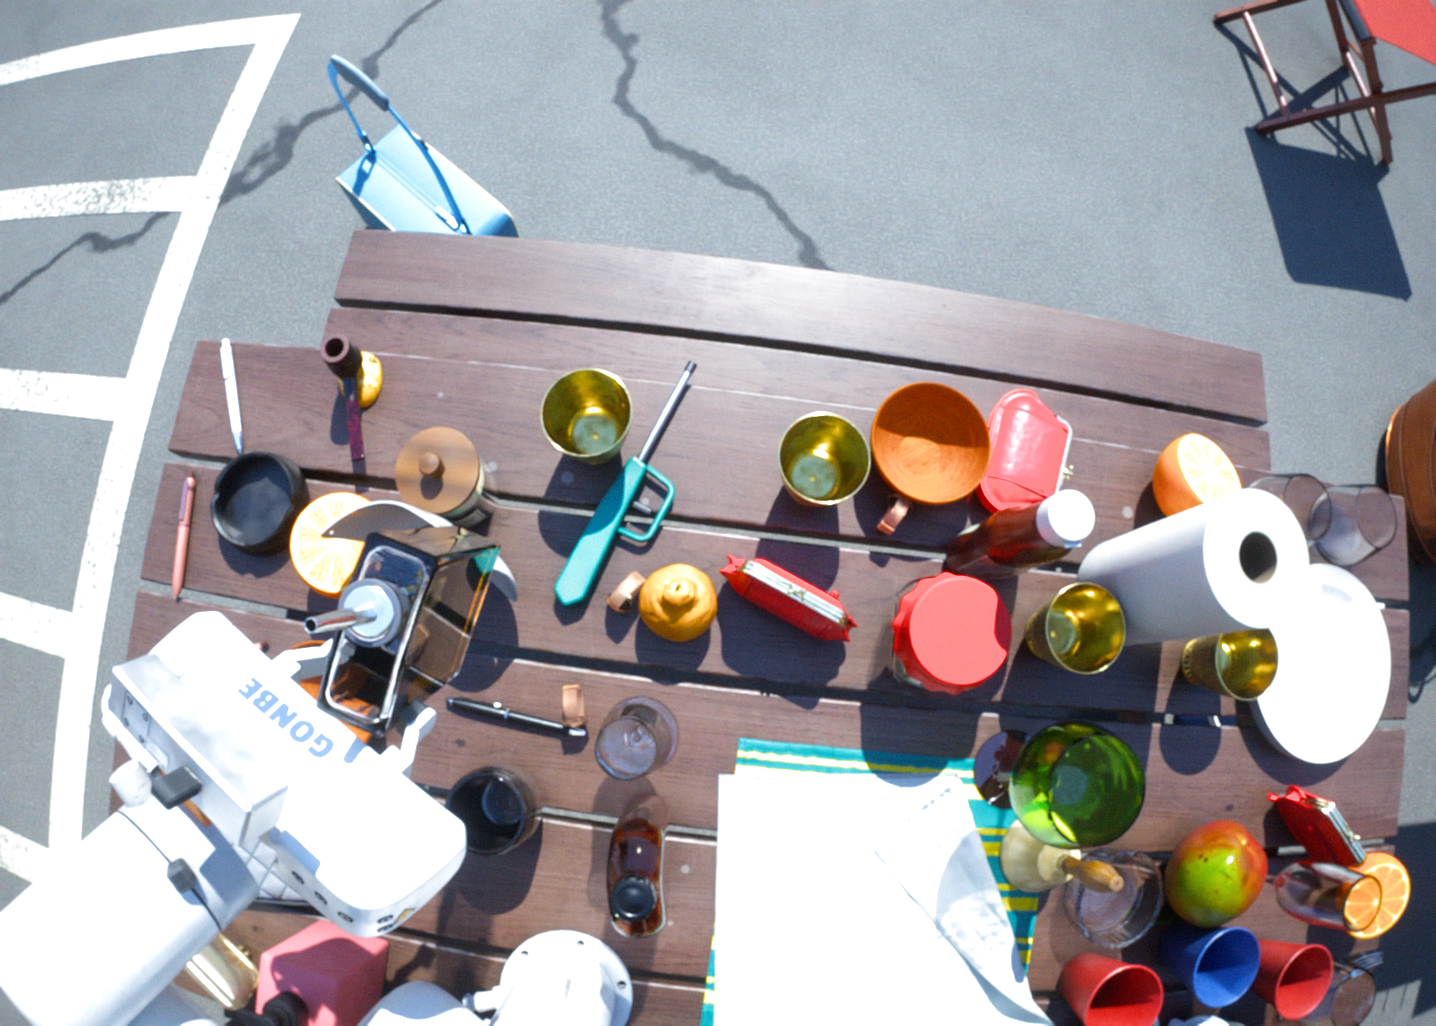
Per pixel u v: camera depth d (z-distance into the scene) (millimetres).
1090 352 1147
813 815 725
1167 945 678
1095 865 593
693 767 736
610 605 746
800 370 1130
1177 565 589
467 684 749
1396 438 1503
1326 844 657
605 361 1129
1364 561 786
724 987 688
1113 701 752
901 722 747
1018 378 1143
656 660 757
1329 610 753
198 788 269
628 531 770
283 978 564
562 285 1154
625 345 1135
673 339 1138
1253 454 1117
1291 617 752
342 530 667
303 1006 550
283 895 674
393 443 799
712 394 815
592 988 622
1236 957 635
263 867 677
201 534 775
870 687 754
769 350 1136
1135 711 751
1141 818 726
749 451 802
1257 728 745
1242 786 731
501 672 752
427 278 1156
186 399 808
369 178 1457
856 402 1121
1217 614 557
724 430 807
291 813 343
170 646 376
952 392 766
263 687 384
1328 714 728
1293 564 551
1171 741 743
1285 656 743
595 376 737
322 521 709
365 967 627
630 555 778
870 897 708
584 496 790
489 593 768
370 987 643
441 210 1434
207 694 370
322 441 799
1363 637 743
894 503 773
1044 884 694
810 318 1148
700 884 712
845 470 769
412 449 702
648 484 794
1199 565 558
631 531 783
